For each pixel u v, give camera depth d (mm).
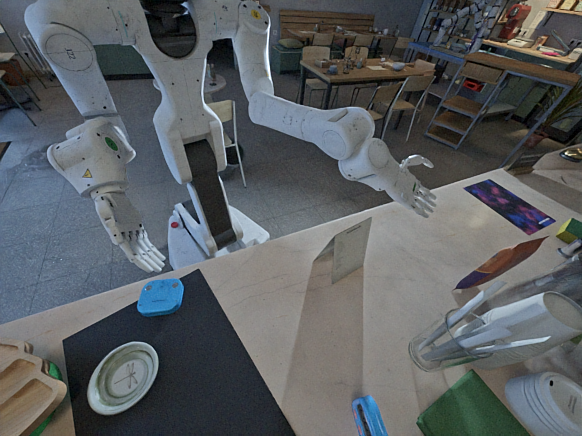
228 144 1903
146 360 389
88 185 414
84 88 585
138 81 3845
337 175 2502
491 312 406
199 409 360
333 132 473
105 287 1462
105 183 427
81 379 373
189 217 1277
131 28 527
